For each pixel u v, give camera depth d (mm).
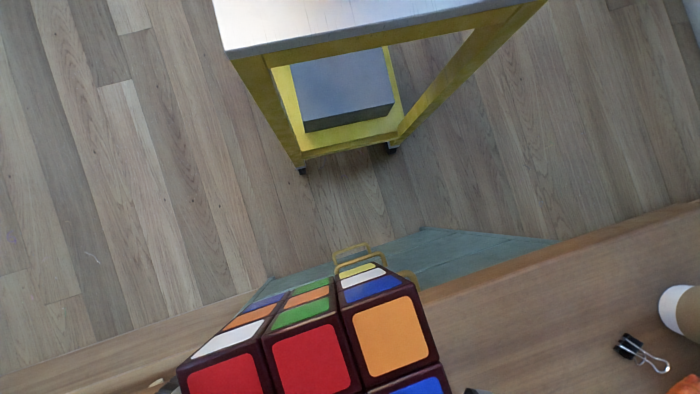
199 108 1018
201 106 1018
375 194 1055
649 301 260
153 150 1002
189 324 900
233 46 277
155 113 1006
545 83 1117
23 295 959
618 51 1143
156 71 1010
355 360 68
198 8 1027
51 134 980
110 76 998
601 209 1118
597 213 1117
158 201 998
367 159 1057
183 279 997
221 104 1023
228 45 277
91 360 877
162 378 570
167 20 1019
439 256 566
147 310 985
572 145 1117
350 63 733
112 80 999
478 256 486
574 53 1129
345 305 64
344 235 1042
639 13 1154
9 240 960
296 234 1030
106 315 975
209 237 1007
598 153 1124
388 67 844
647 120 1143
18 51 980
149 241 992
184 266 998
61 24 993
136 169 996
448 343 246
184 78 1017
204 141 1016
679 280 263
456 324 247
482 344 248
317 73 726
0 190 963
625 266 260
